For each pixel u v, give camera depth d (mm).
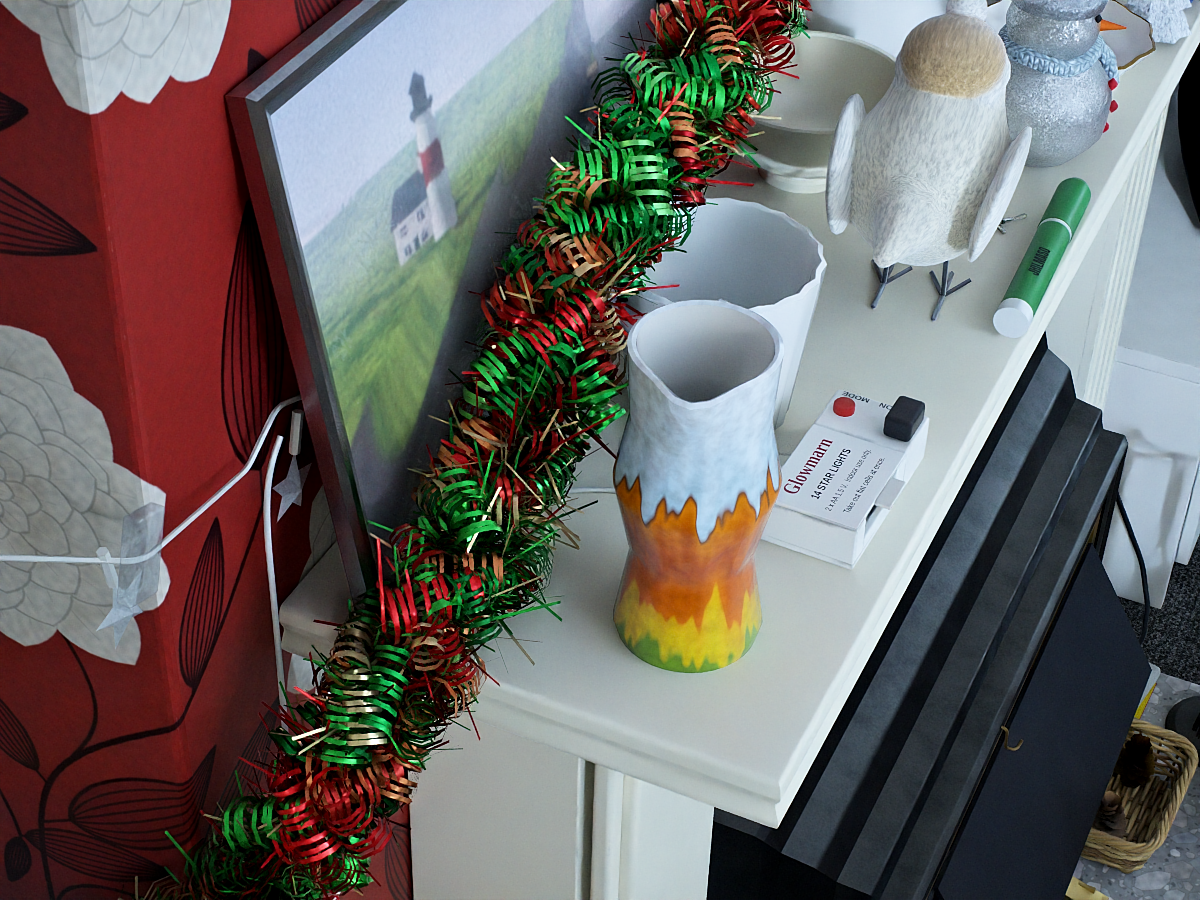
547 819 973
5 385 712
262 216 707
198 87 671
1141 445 2535
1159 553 2611
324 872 800
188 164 678
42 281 675
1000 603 1670
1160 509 2574
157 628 752
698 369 777
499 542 787
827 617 828
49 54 618
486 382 820
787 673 804
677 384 780
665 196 865
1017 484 1757
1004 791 1644
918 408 879
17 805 859
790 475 860
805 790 1463
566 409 806
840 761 1497
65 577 758
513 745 954
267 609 819
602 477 891
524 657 807
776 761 770
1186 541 2609
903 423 872
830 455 871
